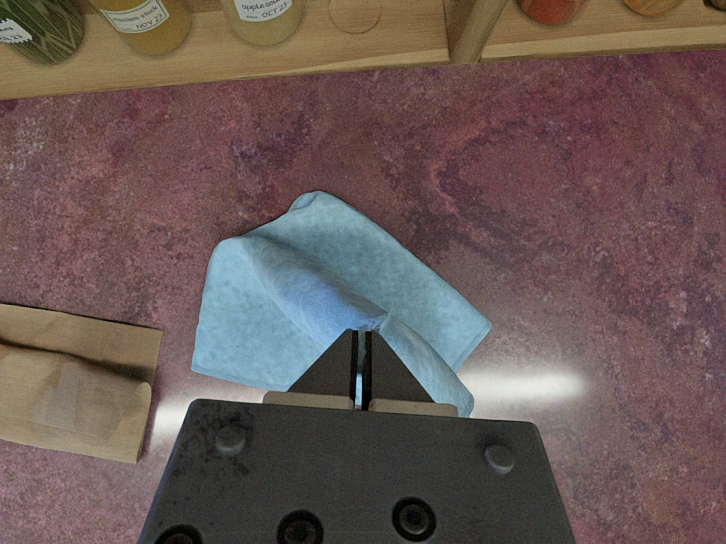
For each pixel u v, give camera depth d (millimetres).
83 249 357
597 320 364
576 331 363
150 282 356
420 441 103
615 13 597
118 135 363
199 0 583
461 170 369
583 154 372
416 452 101
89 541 343
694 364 364
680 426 360
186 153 364
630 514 355
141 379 350
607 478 356
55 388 334
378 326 164
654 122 376
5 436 334
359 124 369
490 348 360
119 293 355
